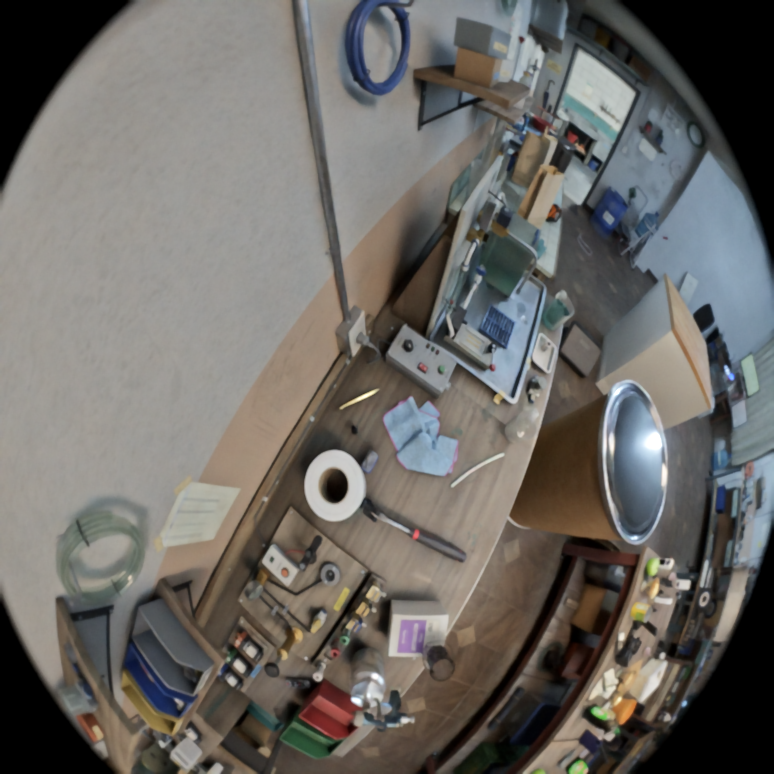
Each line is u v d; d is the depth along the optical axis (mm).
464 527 654
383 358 801
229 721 354
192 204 171
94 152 50
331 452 617
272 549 597
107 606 172
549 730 415
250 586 507
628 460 580
